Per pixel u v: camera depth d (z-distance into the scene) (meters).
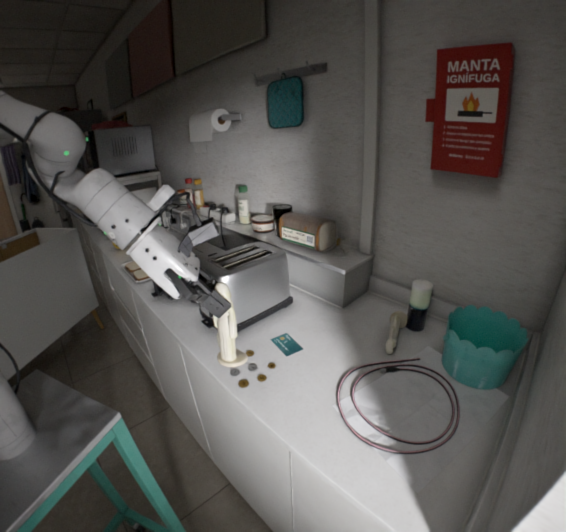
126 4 1.875
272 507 0.790
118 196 0.382
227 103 1.355
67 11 1.796
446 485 0.409
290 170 1.183
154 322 1.072
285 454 0.583
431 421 0.533
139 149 1.619
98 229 1.870
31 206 4.192
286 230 1.087
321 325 0.870
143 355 1.564
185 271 0.409
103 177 0.374
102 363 1.867
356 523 0.463
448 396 0.587
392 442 0.500
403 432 0.518
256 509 0.942
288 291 0.952
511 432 0.426
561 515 0.178
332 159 1.021
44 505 0.361
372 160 0.884
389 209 0.917
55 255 1.777
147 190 1.734
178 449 1.310
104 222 0.379
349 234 1.061
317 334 0.831
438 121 0.675
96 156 1.462
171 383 1.213
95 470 0.751
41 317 1.658
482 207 0.708
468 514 0.360
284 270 0.909
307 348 0.776
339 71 0.893
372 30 0.746
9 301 1.438
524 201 0.627
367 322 0.873
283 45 1.018
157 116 1.973
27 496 0.351
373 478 0.437
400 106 0.790
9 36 1.971
